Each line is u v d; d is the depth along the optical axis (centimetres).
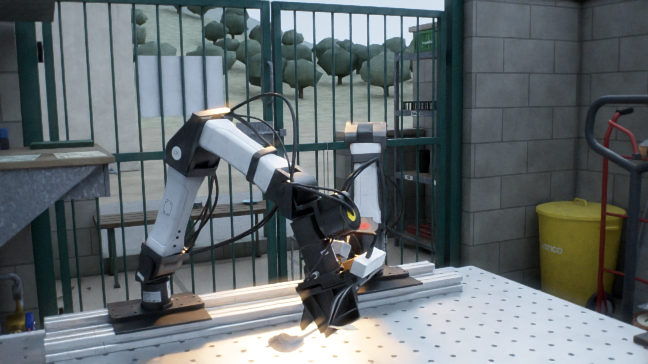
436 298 149.3
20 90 248.9
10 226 177.9
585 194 374.7
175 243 124.5
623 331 125.0
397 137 484.9
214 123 111.7
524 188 362.6
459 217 354.2
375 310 141.7
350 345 121.7
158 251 123.2
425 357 115.2
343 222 99.0
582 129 373.0
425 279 152.5
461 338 124.0
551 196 373.0
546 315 135.8
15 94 241.2
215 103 289.7
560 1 357.5
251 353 118.6
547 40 356.7
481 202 349.7
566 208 338.5
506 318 134.6
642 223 322.0
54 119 257.7
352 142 128.4
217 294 143.2
